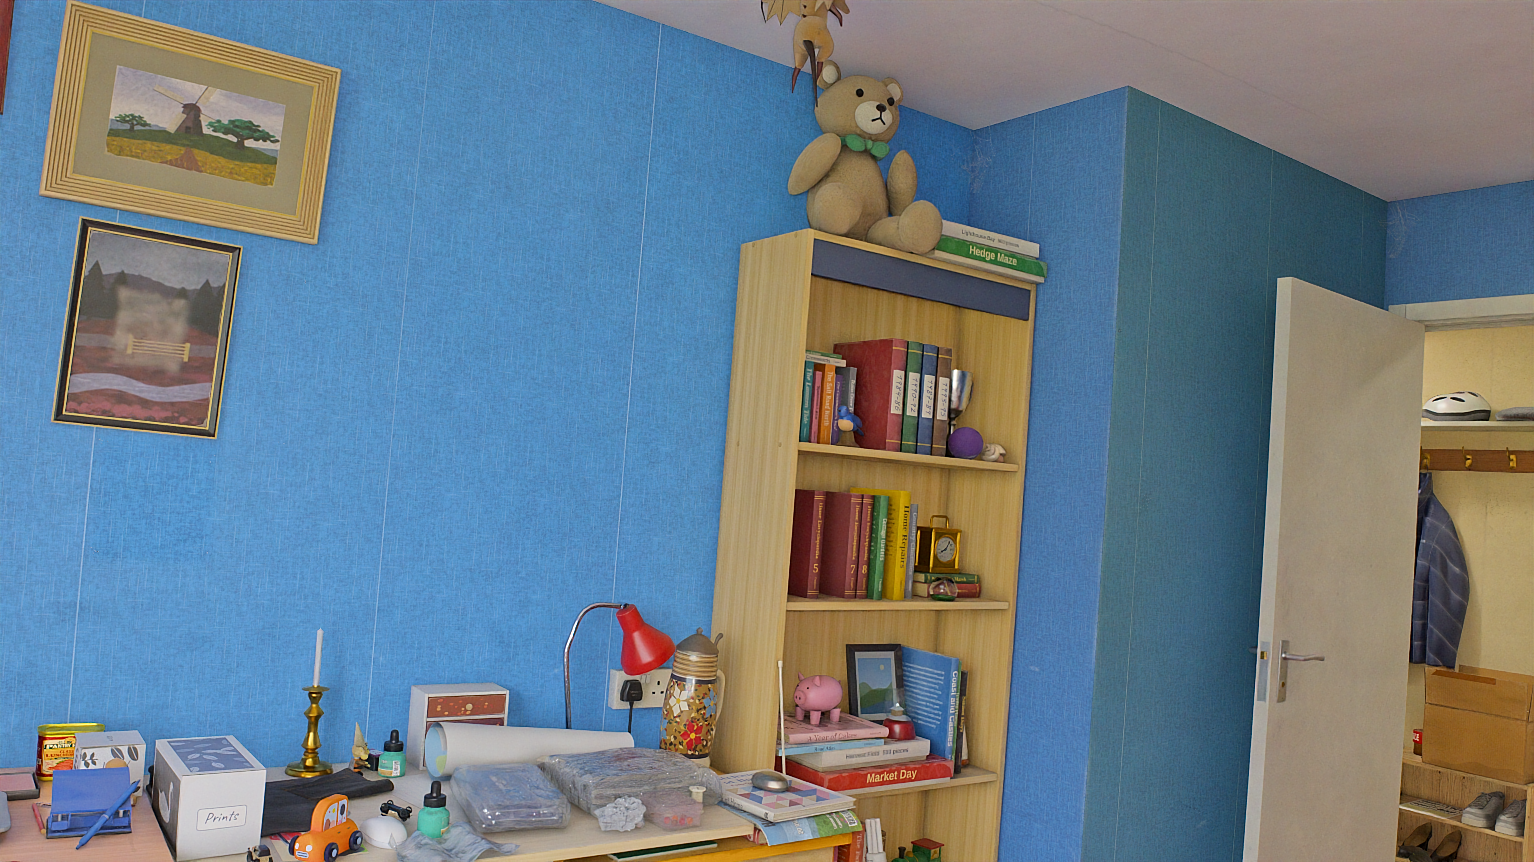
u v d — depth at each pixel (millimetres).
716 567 2662
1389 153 3060
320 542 2157
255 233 2073
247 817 1628
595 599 2499
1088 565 2716
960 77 2786
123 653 1958
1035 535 2862
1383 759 3243
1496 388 4456
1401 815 4572
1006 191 3053
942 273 2724
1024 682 2846
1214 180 2954
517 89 2387
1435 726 4252
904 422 2678
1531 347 4359
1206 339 2932
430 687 2233
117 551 1953
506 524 2378
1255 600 3074
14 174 1856
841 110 2654
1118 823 2731
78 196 1885
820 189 2514
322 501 2159
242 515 2074
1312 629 2964
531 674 2411
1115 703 2719
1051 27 2445
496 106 2360
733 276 2709
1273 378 2900
